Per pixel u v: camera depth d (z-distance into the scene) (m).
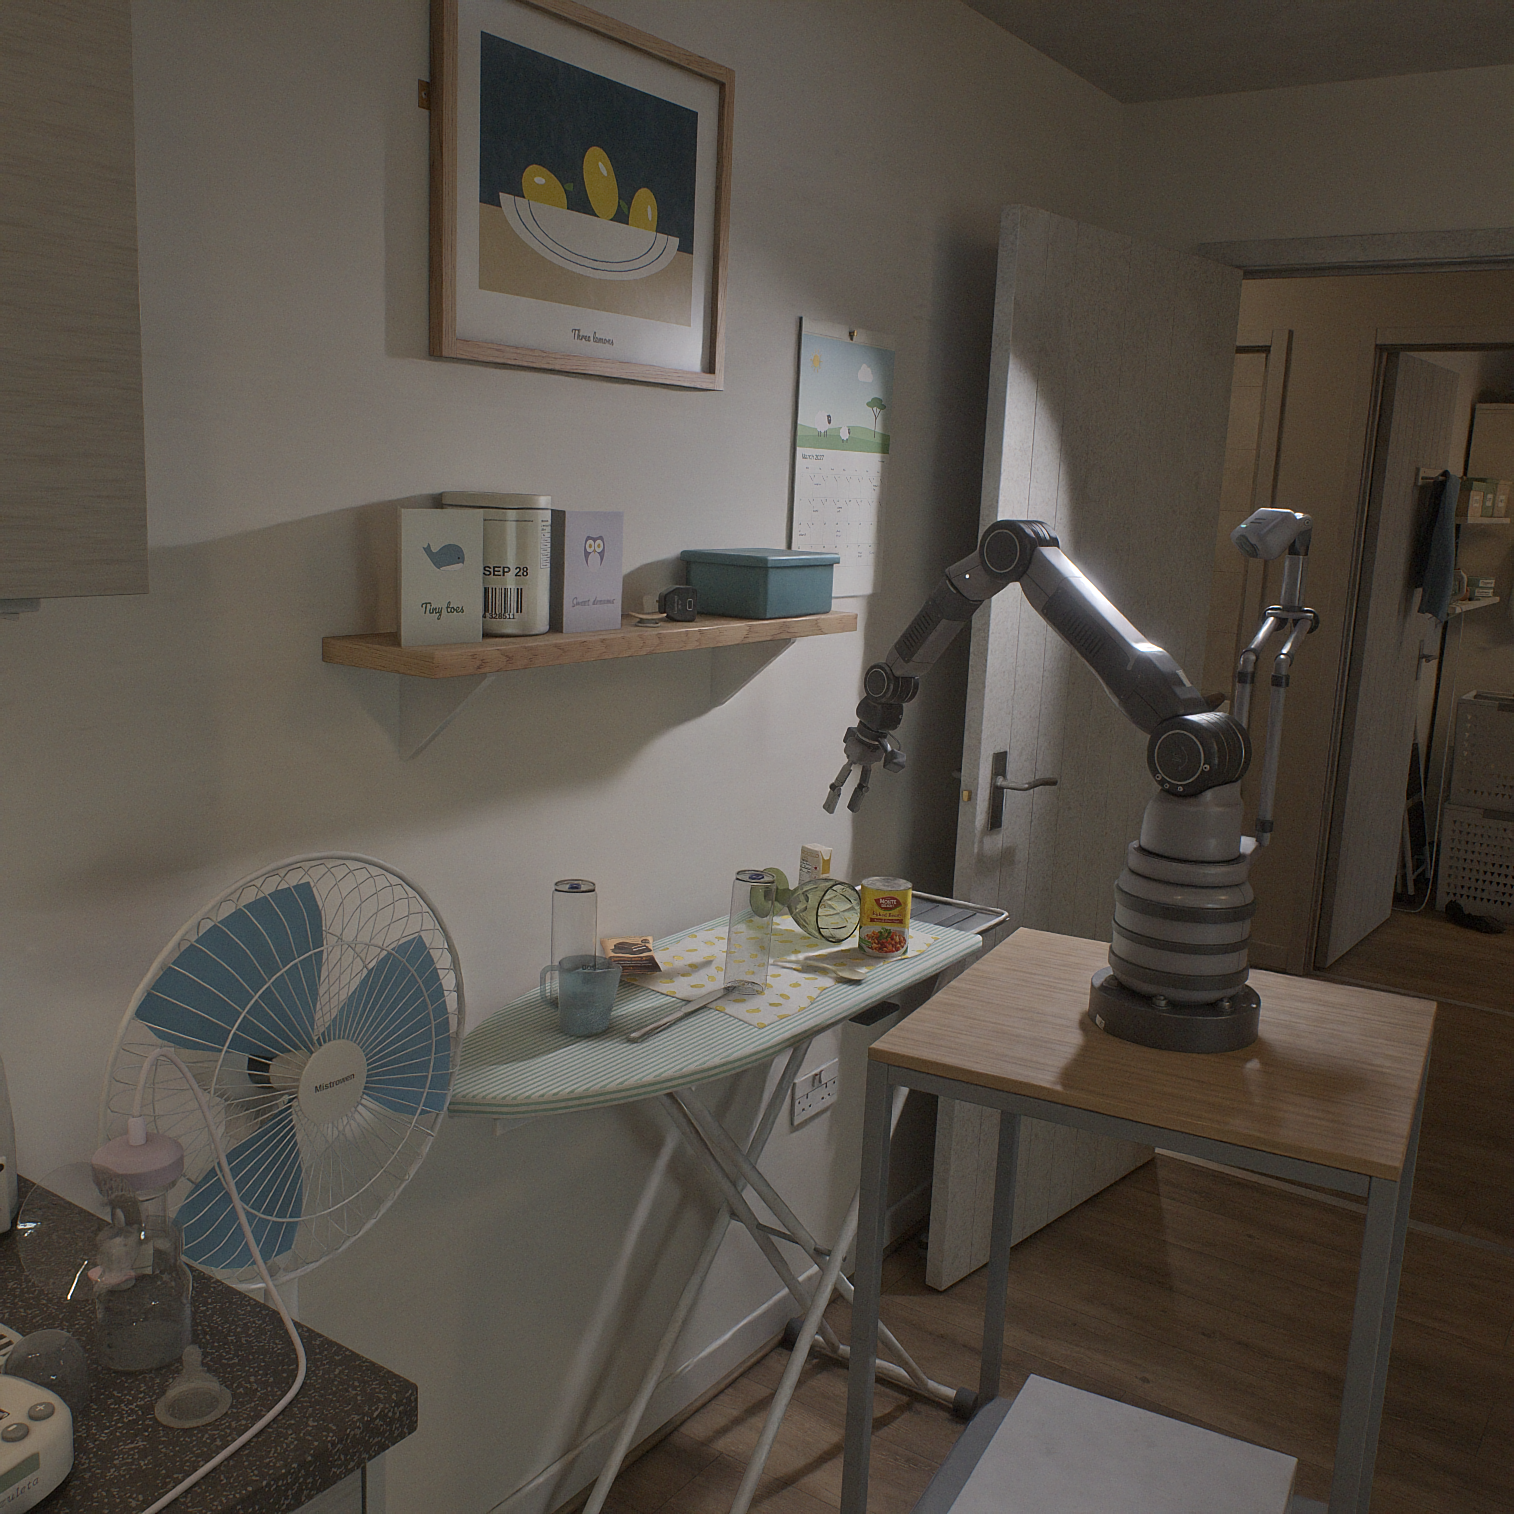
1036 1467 2.033
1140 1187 3.421
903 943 2.175
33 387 1.027
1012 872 2.873
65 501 1.058
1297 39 2.774
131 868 1.519
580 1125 2.195
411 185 1.691
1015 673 2.770
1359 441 4.683
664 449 2.134
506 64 1.767
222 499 1.546
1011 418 2.627
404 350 1.717
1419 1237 3.245
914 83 2.554
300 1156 1.368
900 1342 2.761
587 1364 2.295
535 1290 2.163
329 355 1.631
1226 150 3.182
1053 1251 3.116
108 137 1.046
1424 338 4.541
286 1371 1.076
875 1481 2.373
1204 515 3.229
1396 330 4.582
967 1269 2.987
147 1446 0.988
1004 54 2.805
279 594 1.621
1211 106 3.188
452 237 1.721
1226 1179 3.481
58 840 1.449
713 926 2.291
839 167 2.401
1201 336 3.092
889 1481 2.374
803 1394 2.591
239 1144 1.311
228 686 1.584
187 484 1.510
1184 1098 1.627
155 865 1.542
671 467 2.153
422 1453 2.010
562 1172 2.176
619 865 2.184
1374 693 5.053
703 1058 1.770
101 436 1.073
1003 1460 2.045
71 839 1.460
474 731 1.898
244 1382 1.061
